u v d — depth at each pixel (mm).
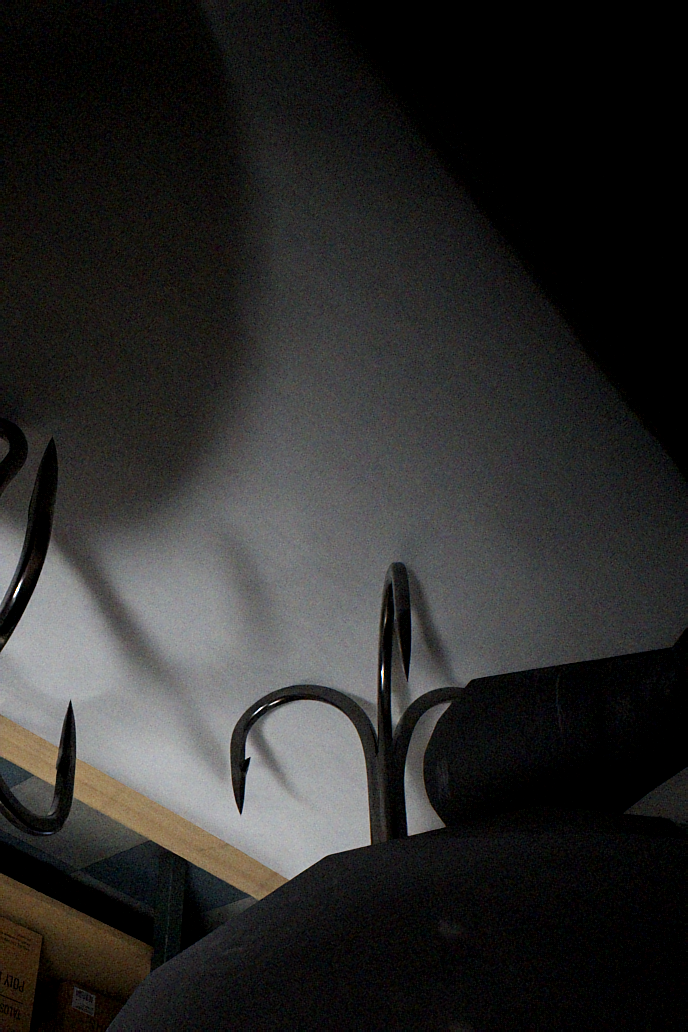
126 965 2028
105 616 139
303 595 131
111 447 115
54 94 85
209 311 99
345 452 111
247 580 130
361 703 148
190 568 129
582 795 90
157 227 93
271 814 176
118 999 2196
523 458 109
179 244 94
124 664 147
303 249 93
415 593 128
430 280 94
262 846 186
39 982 2169
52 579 134
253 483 117
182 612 136
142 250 95
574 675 93
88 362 106
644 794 87
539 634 131
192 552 127
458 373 102
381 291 95
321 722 153
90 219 93
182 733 159
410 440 109
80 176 90
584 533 117
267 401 107
